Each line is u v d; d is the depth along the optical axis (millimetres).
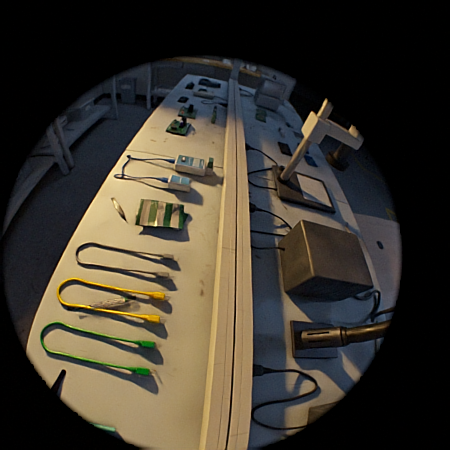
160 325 362
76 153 1891
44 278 1181
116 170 562
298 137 962
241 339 329
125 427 262
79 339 321
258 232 525
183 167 583
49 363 286
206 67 2057
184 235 480
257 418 303
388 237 973
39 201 1489
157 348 340
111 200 498
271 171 708
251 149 733
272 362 360
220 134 793
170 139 703
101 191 508
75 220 1458
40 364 279
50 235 1349
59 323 322
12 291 1076
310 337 357
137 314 365
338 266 366
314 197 645
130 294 382
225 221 465
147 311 371
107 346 325
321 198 652
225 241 433
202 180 603
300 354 364
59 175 1683
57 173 1694
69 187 1624
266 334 388
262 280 453
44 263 1232
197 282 421
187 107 903
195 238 482
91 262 400
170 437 267
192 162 595
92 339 326
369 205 2472
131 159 601
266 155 749
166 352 339
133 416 275
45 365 281
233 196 518
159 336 352
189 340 357
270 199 616
